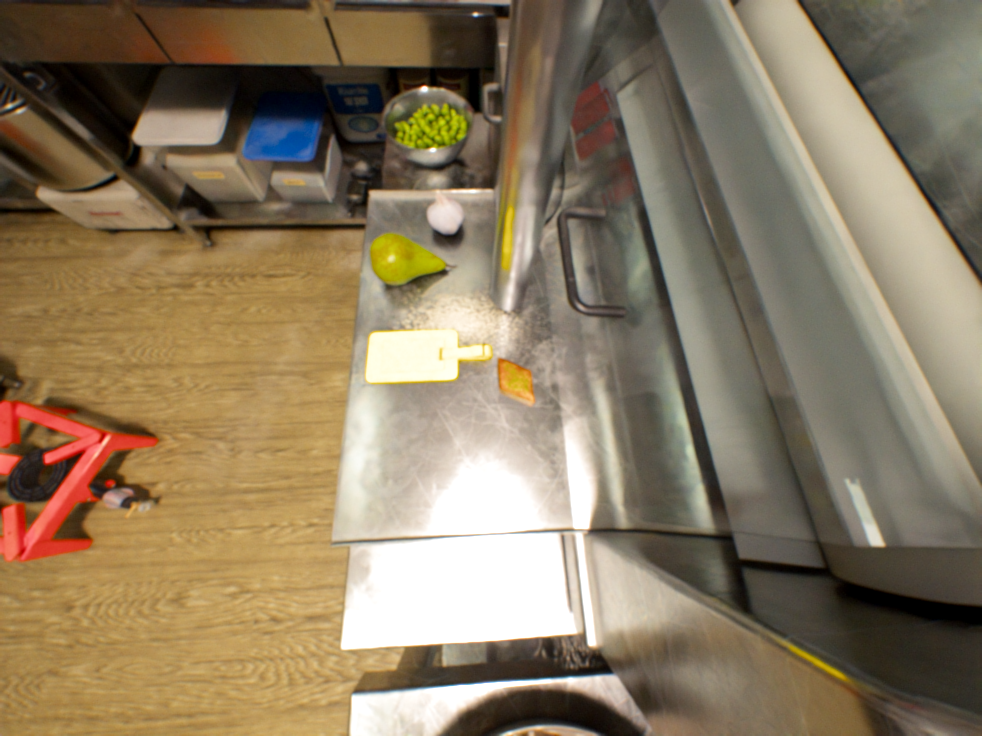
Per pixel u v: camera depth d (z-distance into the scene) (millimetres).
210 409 1261
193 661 1000
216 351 1342
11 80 868
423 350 375
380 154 1521
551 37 148
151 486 1161
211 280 1454
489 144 613
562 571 378
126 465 1182
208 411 1258
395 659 1019
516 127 191
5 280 1418
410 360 371
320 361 1343
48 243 1490
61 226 1524
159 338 1352
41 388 1265
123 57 835
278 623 1039
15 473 1057
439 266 407
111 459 1187
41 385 1269
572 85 170
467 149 606
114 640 1010
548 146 198
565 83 167
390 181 573
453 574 374
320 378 1318
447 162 560
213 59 847
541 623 361
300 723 960
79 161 1155
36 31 780
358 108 1393
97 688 970
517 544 386
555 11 139
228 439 1225
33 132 1045
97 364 1306
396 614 359
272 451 1216
